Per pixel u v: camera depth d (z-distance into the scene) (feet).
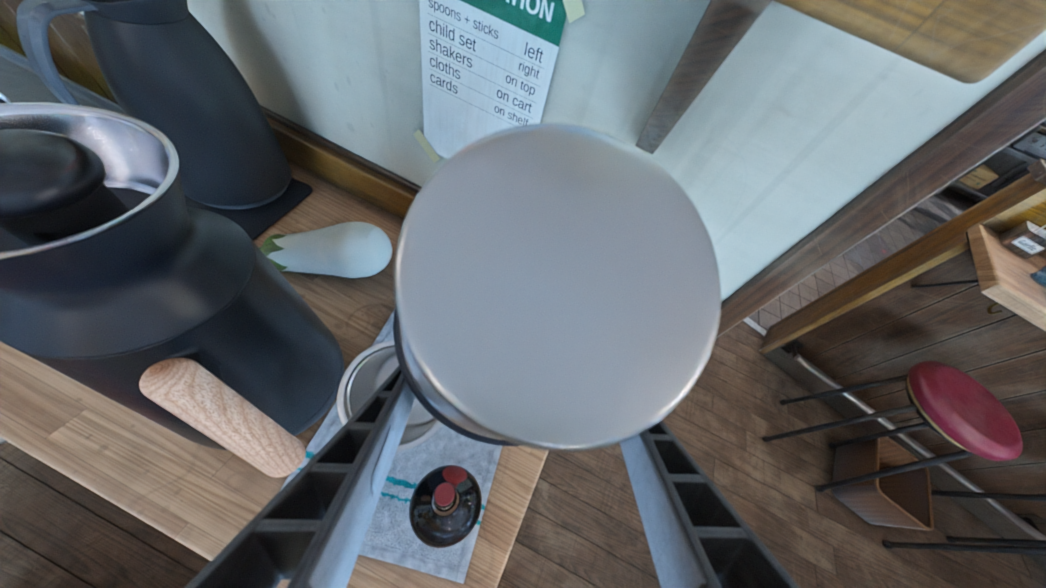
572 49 0.986
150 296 0.536
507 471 1.236
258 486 1.041
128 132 0.534
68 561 2.644
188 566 2.778
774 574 0.219
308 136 1.698
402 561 1.013
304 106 1.591
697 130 1.004
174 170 0.492
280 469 0.747
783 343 5.424
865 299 4.379
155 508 0.960
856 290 4.616
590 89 1.042
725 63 0.871
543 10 0.935
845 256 8.427
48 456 0.968
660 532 0.264
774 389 5.397
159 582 2.693
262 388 0.776
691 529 0.235
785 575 0.214
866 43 0.753
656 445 0.314
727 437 4.691
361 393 0.908
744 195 1.081
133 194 0.571
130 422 1.054
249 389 0.749
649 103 1.005
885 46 0.311
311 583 0.193
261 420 0.659
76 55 2.062
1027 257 3.248
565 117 1.134
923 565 4.336
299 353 0.842
